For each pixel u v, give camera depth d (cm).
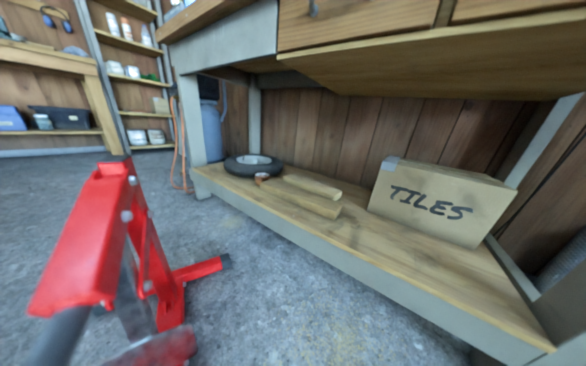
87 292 14.4
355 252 43.4
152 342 25.4
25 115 137.8
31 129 125.9
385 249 44.8
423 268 39.3
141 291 23.9
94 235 17.8
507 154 56.7
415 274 37.3
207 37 54.7
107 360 22.2
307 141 107.0
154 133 201.0
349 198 75.4
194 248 66.3
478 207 44.2
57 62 113.9
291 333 42.5
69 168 128.5
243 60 48.6
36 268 49.6
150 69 197.0
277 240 76.8
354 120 85.9
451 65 32.9
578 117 45.8
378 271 41.4
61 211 77.3
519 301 32.6
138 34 178.8
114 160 25.7
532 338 26.2
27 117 138.9
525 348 27.5
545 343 25.4
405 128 73.5
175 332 27.0
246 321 44.0
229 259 58.7
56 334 12.1
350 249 44.1
